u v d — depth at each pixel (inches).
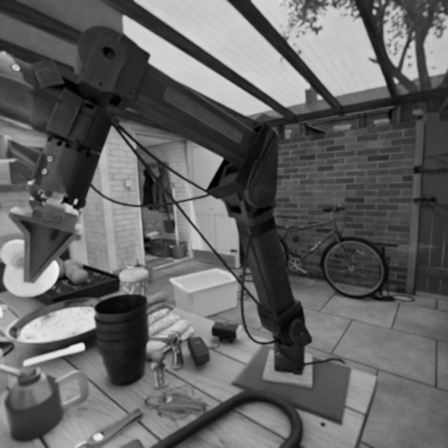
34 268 10.97
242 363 22.81
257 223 16.86
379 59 77.92
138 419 17.03
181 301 104.06
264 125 15.67
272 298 18.37
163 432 16.16
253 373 21.13
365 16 60.80
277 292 18.40
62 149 11.12
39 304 35.81
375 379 20.02
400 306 102.06
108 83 11.26
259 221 16.92
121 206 139.12
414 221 107.90
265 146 15.78
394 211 111.86
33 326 26.38
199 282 114.52
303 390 19.12
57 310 29.10
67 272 39.51
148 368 22.25
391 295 112.53
